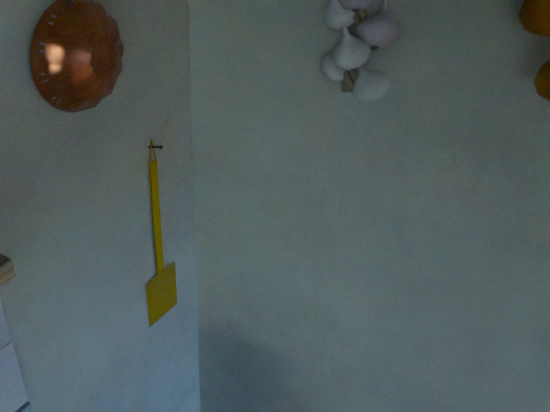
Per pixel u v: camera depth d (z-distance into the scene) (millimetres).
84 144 826
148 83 901
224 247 1116
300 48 809
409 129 745
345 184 852
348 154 827
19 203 760
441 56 678
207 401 1415
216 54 924
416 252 815
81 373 992
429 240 792
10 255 775
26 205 771
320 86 812
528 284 719
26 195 766
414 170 764
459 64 668
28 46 695
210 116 993
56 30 678
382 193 814
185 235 1136
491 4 619
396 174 785
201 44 938
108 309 999
